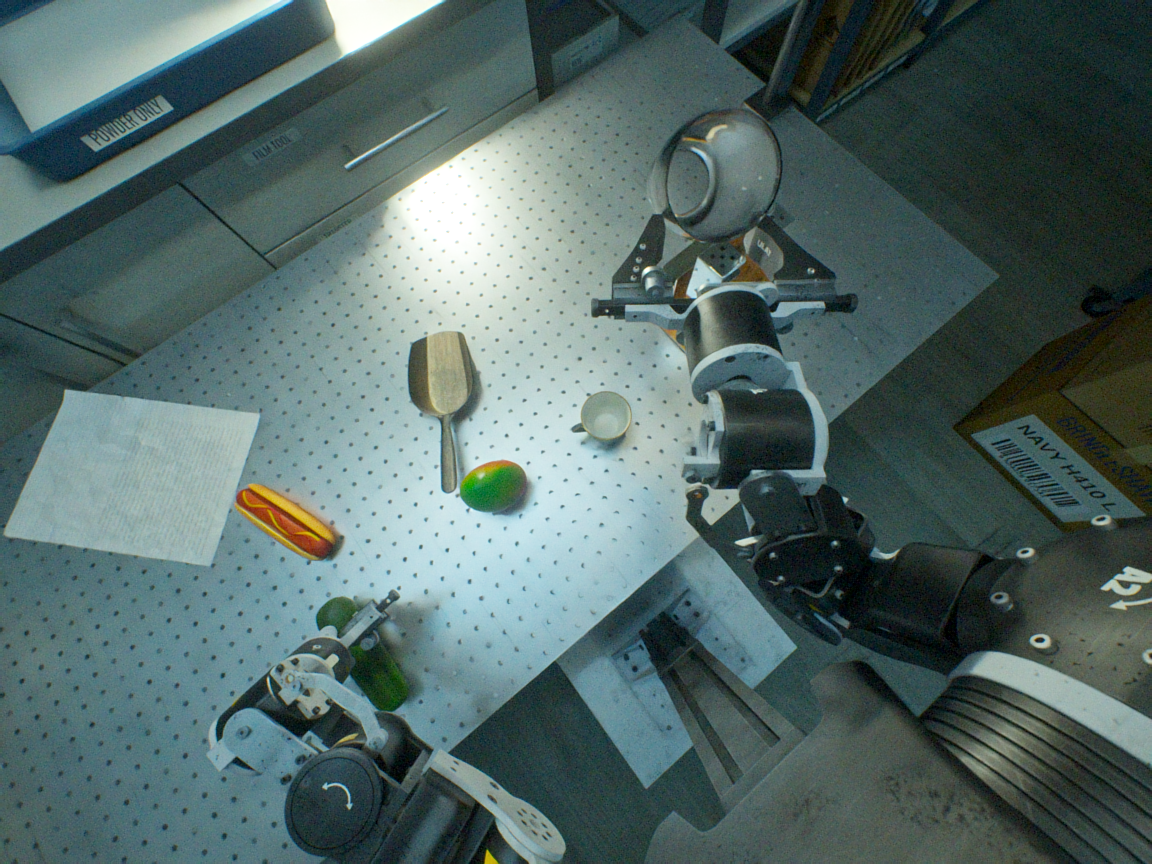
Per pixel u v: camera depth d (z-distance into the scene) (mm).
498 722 1212
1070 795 132
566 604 556
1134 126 1664
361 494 597
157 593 571
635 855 1129
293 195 743
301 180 733
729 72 768
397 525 585
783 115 740
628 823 1147
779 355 252
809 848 155
